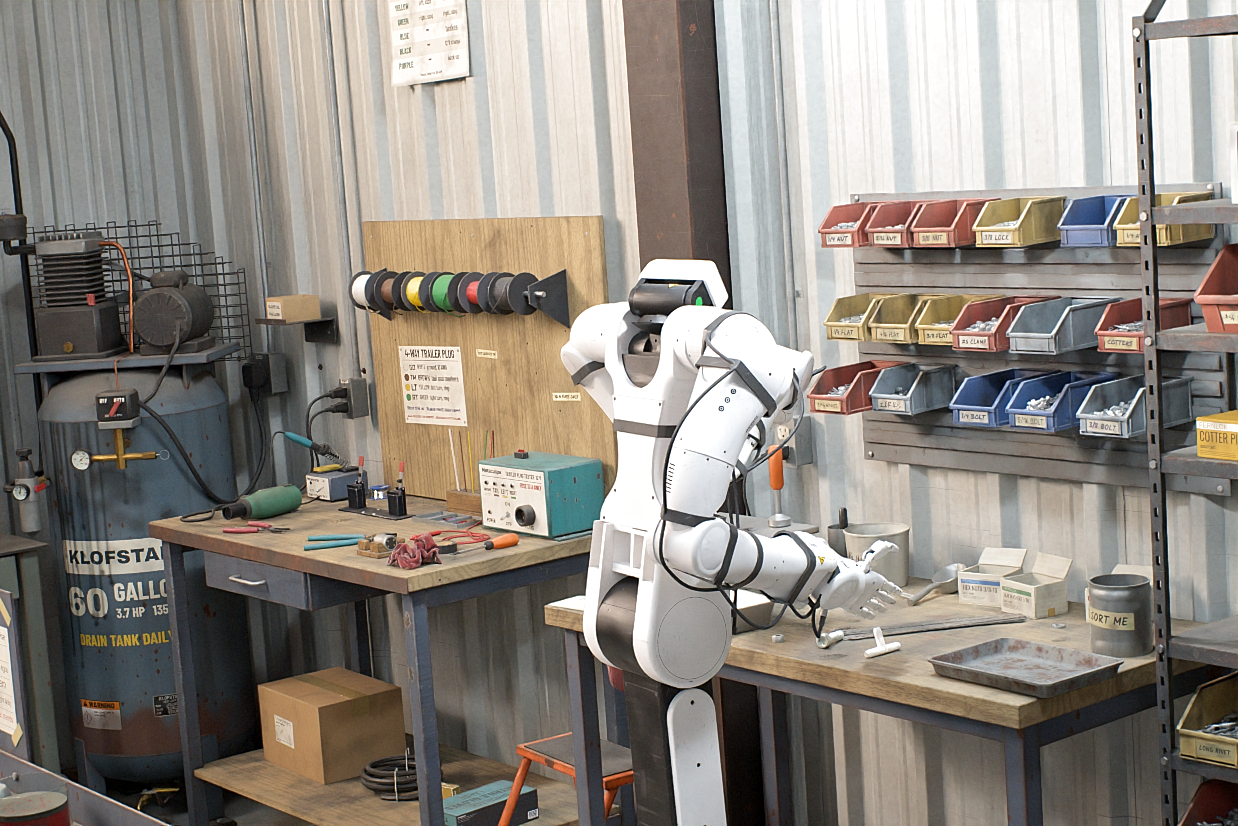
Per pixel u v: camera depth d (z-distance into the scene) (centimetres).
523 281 487.9
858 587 333.6
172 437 562.0
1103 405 360.4
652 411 320.3
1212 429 319.2
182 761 576.9
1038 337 361.1
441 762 540.3
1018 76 385.3
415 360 544.3
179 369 581.1
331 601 489.6
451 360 531.5
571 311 490.6
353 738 531.7
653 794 330.3
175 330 568.4
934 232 383.5
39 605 547.1
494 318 514.8
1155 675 341.5
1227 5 349.3
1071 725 332.7
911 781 431.7
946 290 401.2
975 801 418.5
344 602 491.9
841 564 330.4
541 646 526.2
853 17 415.5
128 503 564.8
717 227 449.7
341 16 558.6
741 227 445.5
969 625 371.4
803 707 454.2
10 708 323.2
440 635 561.9
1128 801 388.0
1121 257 367.5
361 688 540.5
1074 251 375.2
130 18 628.4
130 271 584.7
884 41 406.2
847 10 416.5
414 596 454.6
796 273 437.3
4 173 606.7
